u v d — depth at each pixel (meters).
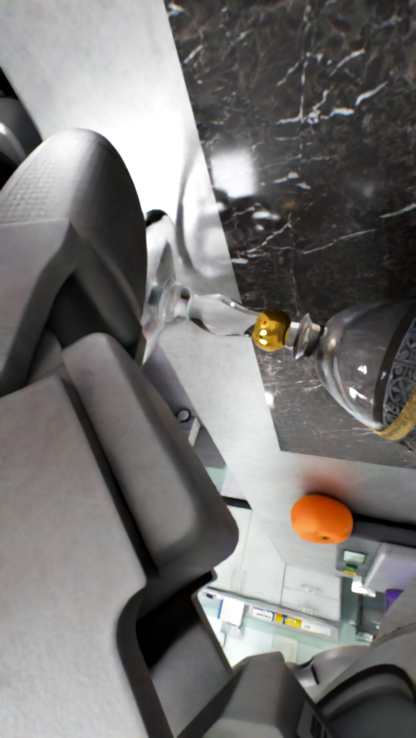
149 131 0.145
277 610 3.224
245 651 3.611
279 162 0.142
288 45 0.113
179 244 0.187
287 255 0.176
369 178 0.139
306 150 0.136
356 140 0.130
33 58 0.134
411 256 0.161
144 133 0.146
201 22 0.114
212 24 0.114
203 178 0.156
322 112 0.125
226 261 0.189
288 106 0.126
